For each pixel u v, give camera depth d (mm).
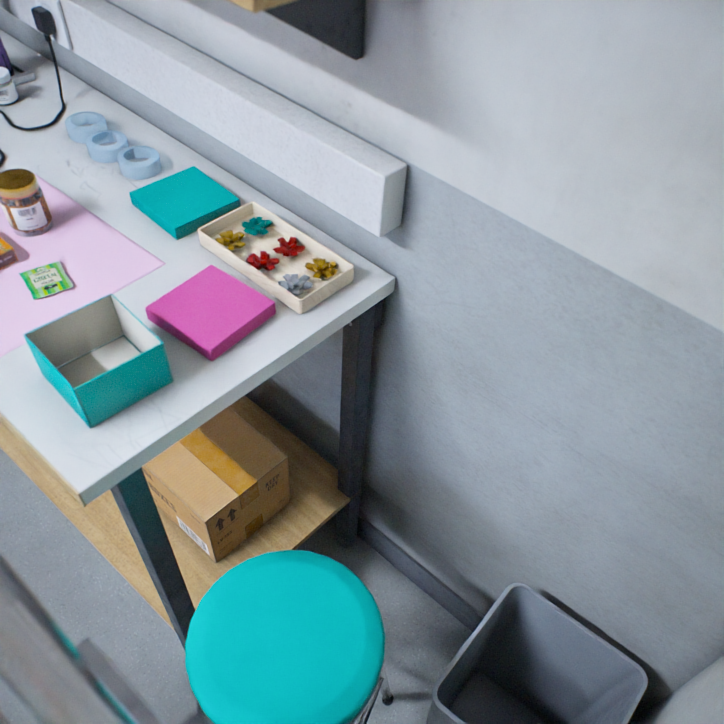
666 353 831
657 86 662
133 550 1446
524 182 828
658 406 886
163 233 1118
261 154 1063
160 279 1047
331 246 1128
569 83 720
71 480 813
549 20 696
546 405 1030
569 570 1242
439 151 890
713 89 630
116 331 953
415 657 1617
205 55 1091
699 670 1150
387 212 964
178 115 1157
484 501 1303
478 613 1591
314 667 971
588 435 1006
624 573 1137
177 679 1546
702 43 615
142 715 544
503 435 1144
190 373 932
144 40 1108
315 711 936
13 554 1705
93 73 1374
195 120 1131
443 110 848
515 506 1241
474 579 1515
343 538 1735
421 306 1096
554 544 1227
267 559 1077
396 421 1353
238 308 985
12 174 1043
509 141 810
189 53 1091
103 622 1615
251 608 1019
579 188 783
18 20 1460
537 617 1302
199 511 1312
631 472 989
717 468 879
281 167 1047
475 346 1063
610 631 1266
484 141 833
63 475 817
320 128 975
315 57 942
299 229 1151
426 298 1076
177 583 1163
